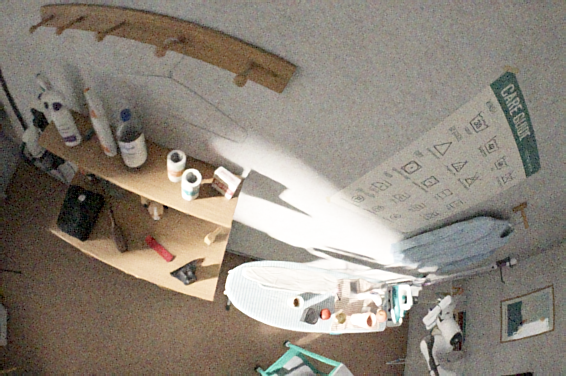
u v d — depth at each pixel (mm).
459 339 586
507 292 1309
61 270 966
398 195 674
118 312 1124
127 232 798
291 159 609
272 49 336
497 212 649
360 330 1072
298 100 432
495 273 1549
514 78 227
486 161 444
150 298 1309
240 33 311
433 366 573
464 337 1469
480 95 300
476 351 1305
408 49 283
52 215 1060
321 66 354
